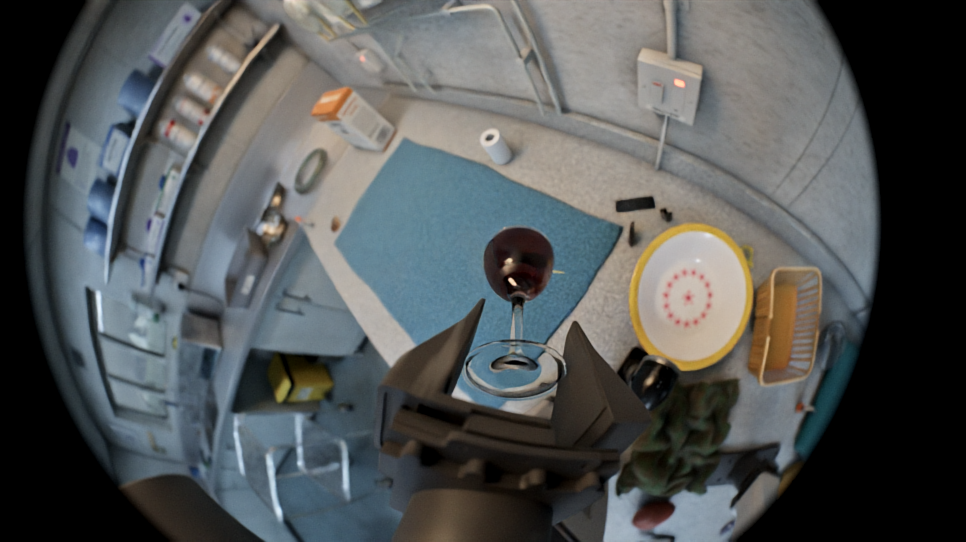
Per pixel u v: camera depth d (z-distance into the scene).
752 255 0.239
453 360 0.093
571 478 0.053
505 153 0.545
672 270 0.323
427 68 0.657
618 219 0.407
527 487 0.051
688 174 0.336
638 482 0.179
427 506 0.052
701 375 0.235
